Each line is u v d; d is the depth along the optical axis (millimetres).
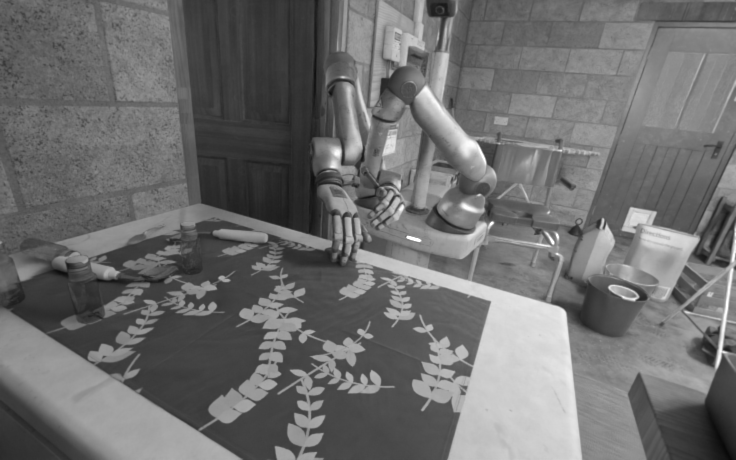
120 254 715
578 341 1975
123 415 384
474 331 581
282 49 1719
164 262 700
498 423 418
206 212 983
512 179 2651
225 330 527
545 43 3510
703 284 2311
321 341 524
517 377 492
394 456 367
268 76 1768
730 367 393
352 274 724
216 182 1998
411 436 391
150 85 919
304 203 2003
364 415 411
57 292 577
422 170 1209
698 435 392
